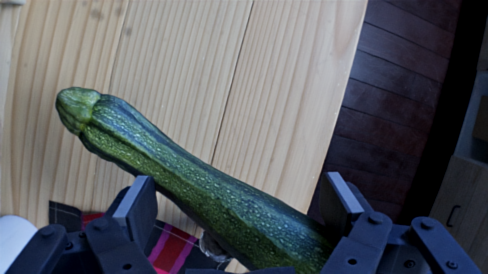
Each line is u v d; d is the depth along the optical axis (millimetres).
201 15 264
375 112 1283
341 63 287
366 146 1311
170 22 262
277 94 287
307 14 274
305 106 292
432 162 1376
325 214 134
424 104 1307
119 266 71
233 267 320
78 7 248
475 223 1041
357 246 79
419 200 1412
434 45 1253
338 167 1315
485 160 1297
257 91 284
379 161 1335
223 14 266
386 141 1318
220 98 281
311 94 290
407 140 1332
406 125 1315
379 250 77
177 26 263
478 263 968
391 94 1275
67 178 279
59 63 256
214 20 266
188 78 274
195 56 271
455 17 1237
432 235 87
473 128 1247
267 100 287
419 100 1298
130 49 262
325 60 285
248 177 300
